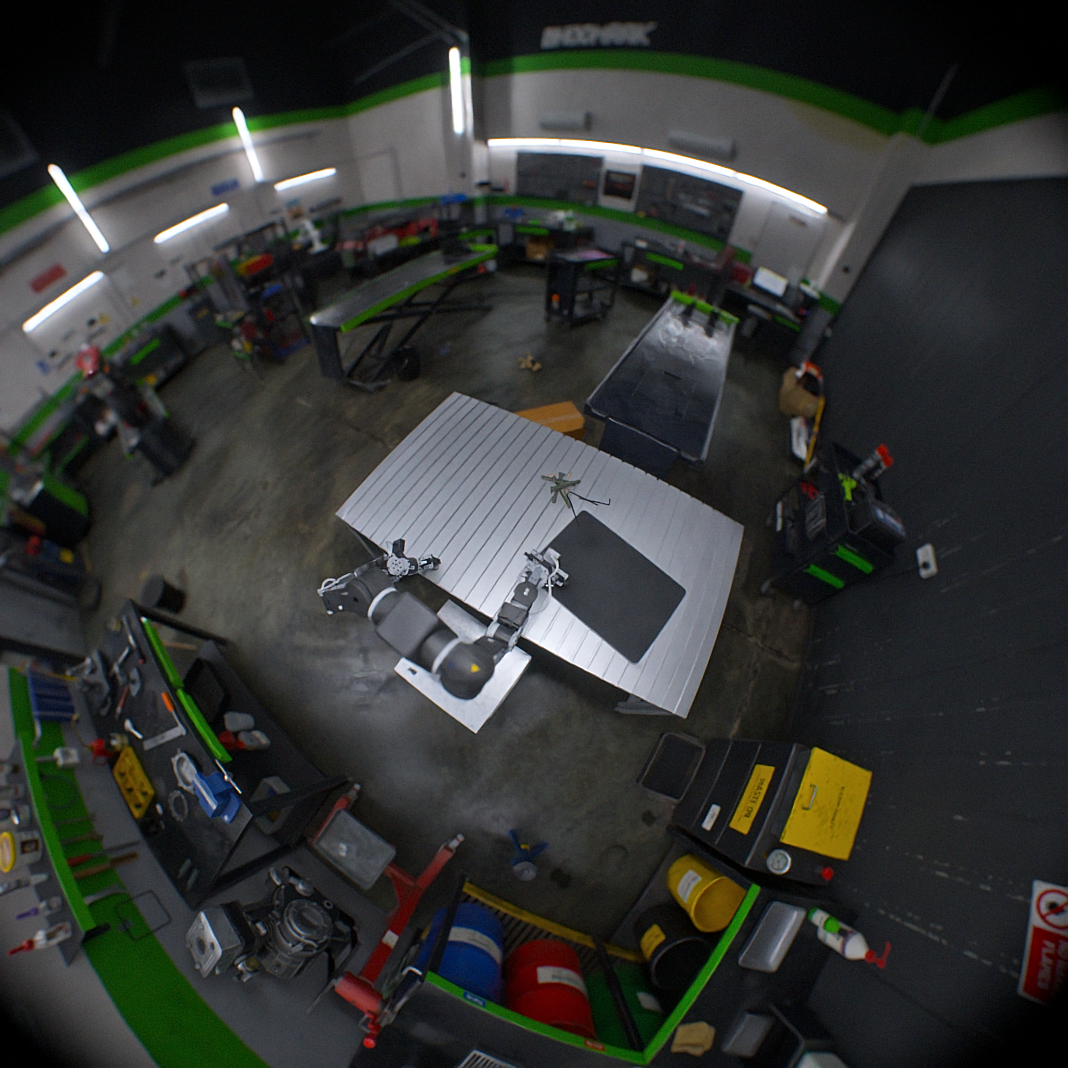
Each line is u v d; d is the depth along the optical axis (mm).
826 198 1836
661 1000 635
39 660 1016
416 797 1402
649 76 1640
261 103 1870
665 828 1299
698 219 3087
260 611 1854
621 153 2749
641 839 1281
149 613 1088
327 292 4531
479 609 1148
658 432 1517
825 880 561
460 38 1558
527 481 1389
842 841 576
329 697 1637
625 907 1064
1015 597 422
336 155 3624
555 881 1173
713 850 1117
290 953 356
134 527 2143
